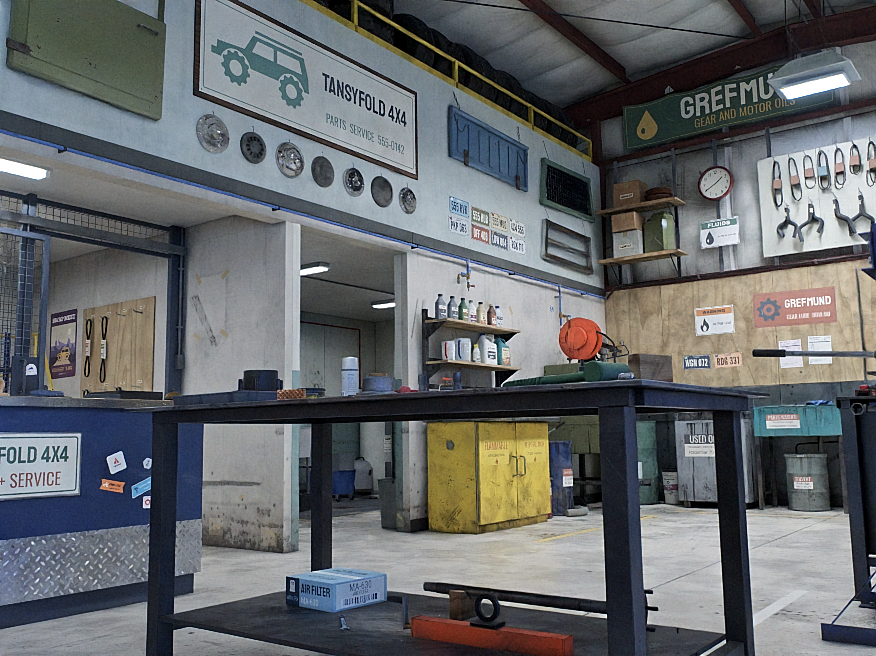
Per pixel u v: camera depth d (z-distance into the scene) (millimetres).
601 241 9849
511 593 2415
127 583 3816
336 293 9522
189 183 5064
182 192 5095
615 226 9405
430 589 2587
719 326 8934
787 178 8621
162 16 5012
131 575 3836
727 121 9080
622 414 1730
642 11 8452
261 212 5597
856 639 2925
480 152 7798
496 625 2140
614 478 1727
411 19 7587
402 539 6120
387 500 6889
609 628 1702
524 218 8430
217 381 6051
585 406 1788
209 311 6185
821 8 8796
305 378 10728
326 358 11070
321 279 8625
